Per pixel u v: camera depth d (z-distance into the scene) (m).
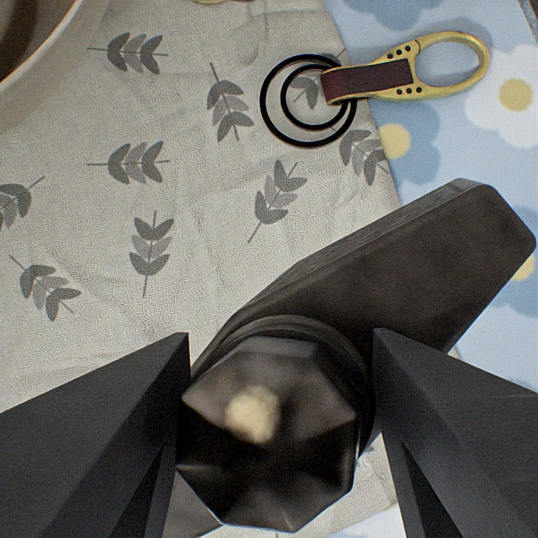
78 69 0.394
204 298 0.383
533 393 0.113
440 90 0.390
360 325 0.146
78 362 0.379
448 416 0.107
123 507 0.109
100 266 0.384
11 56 0.386
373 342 0.143
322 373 0.117
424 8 0.402
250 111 0.393
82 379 0.121
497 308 0.386
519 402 0.110
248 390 0.116
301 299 0.146
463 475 0.100
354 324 0.146
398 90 0.390
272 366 0.116
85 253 0.384
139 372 0.124
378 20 0.401
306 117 0.393
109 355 0.379
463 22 0.402
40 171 0.388
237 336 0.137
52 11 0.393
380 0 0.402
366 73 0.389
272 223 0.387
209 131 0.392
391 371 0.132
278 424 0.115
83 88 0.393
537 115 0.397
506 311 0.386
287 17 0.398
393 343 0.135
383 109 0.396
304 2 0.400
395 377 0.130
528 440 0.099
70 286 0.382
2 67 0.385
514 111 0.397
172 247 0.385
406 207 0.201
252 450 0.115
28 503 0.087
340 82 0.386
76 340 0.380
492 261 0.142
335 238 0.387
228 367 0.117
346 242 0.186
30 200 0.387
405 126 0.395
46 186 0.388
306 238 0.386
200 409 0.117
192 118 0.393
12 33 0.383
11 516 0.085
